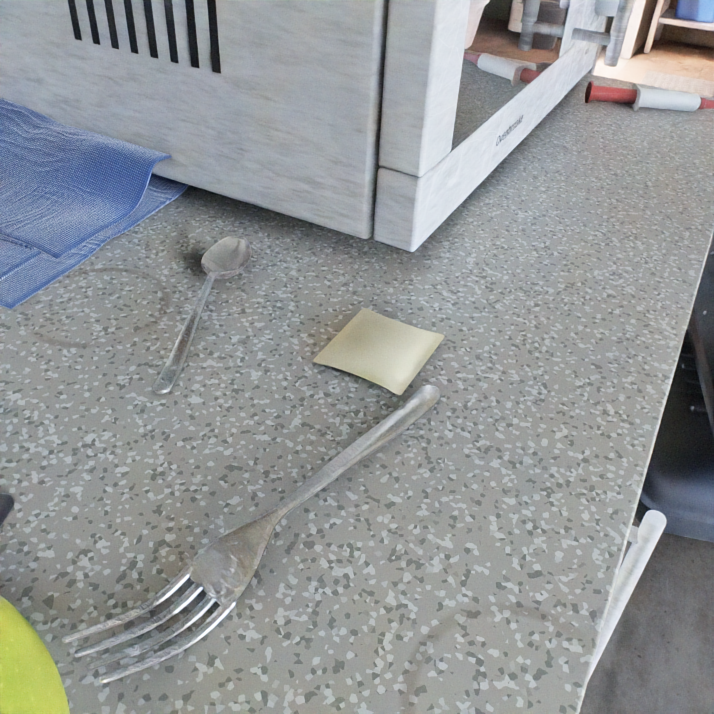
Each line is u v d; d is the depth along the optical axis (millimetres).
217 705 224
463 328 391
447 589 261
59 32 467
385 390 347
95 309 389
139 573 260
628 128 653
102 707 221
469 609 255
